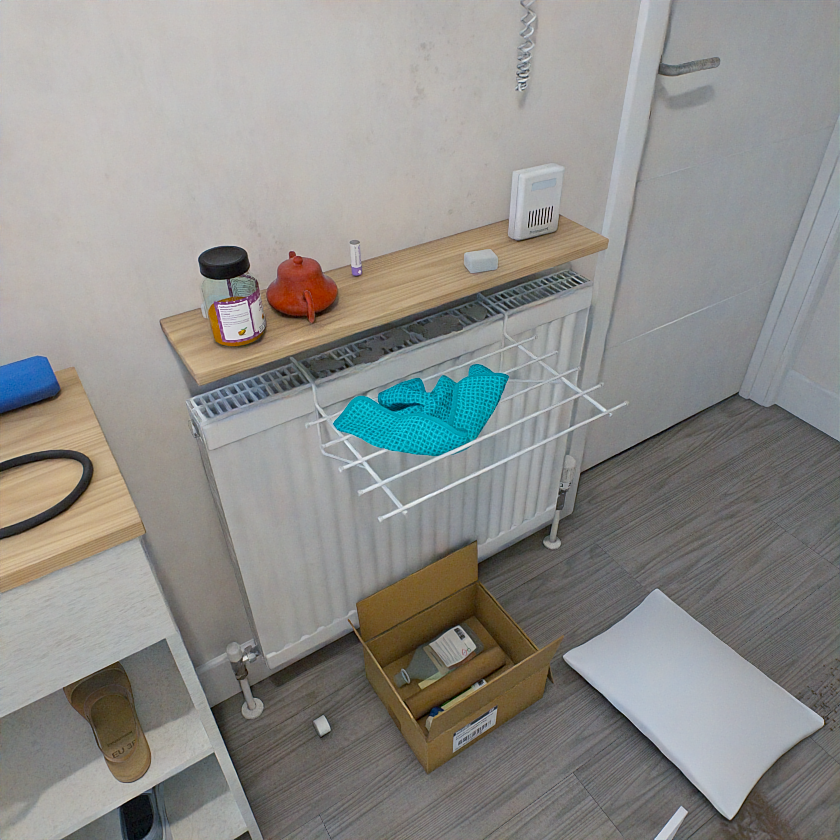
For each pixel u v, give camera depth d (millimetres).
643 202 1418
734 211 1615
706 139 1420
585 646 1408
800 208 1771
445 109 958
